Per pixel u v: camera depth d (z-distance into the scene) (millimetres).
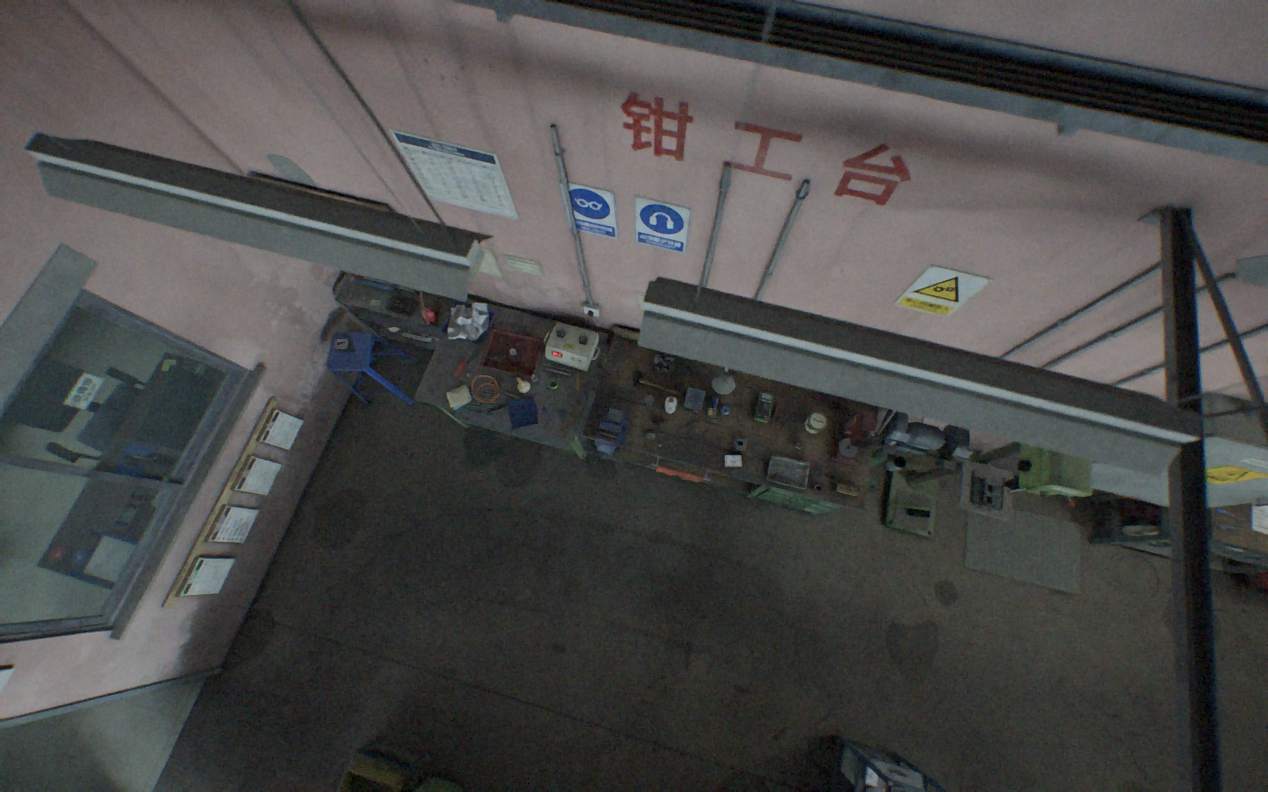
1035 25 1163
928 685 3466
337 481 3895
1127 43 1148
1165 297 1414
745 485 3690
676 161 1841
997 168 1524
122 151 1427
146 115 2267
